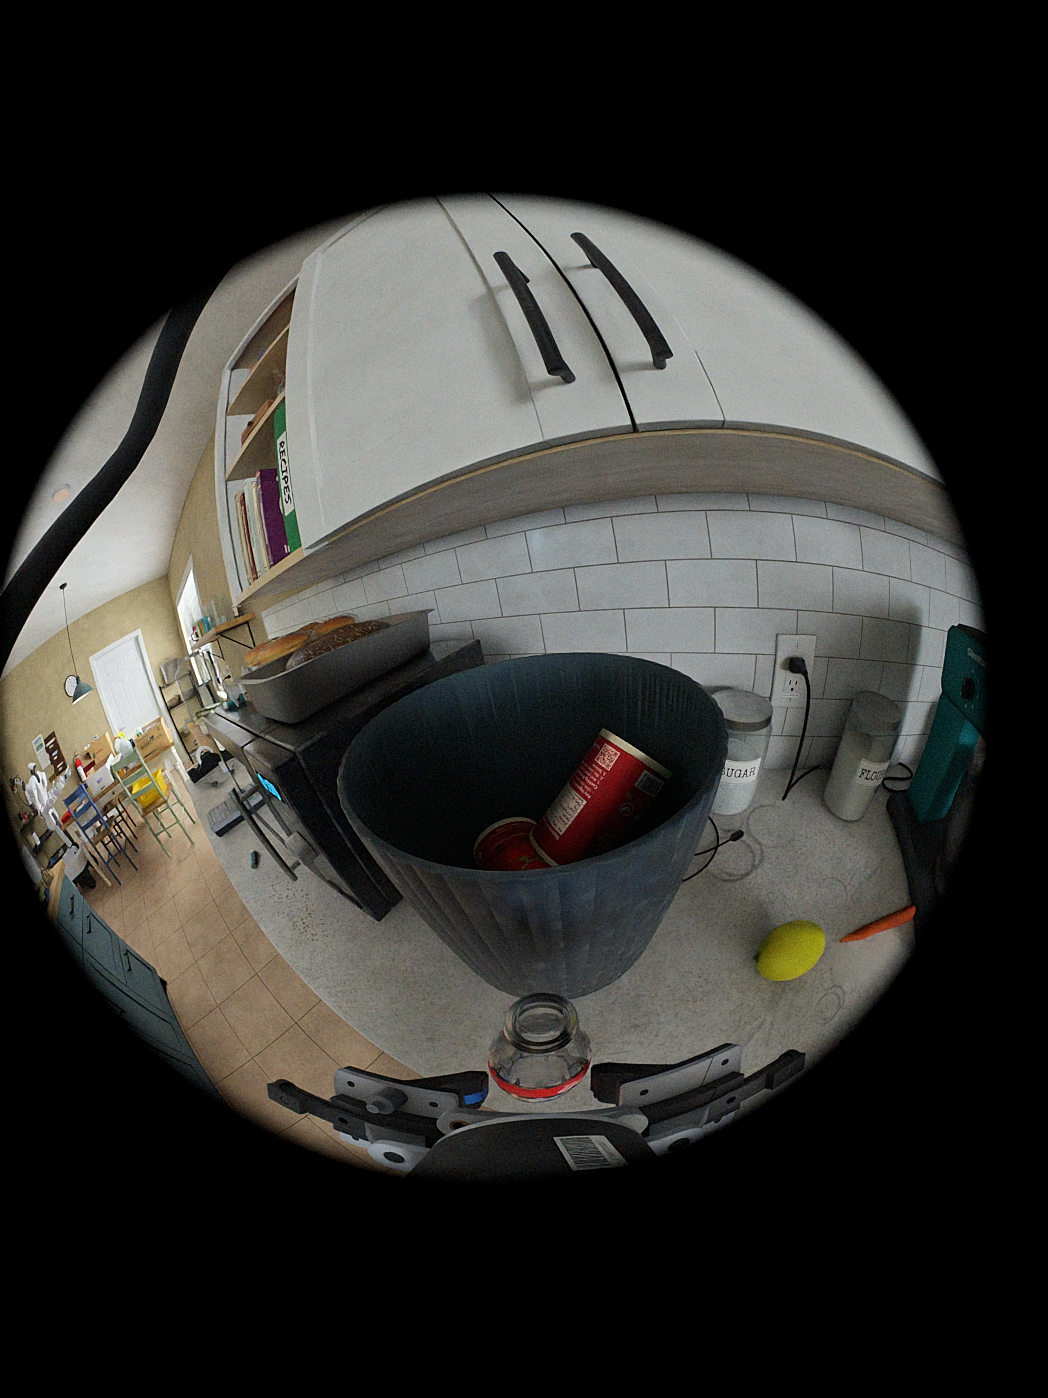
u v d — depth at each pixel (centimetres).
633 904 11.7
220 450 42.5
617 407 13.7
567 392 14.6
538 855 24.2
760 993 13.1
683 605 44.0
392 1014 22.6
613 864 9.6
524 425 17.1
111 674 219.1
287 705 32.4
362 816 18.0
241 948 91.6
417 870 11.2
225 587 135.9
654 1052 12.9
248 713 43.2
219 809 60.4
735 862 31.9
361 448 24.5
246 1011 55.9
